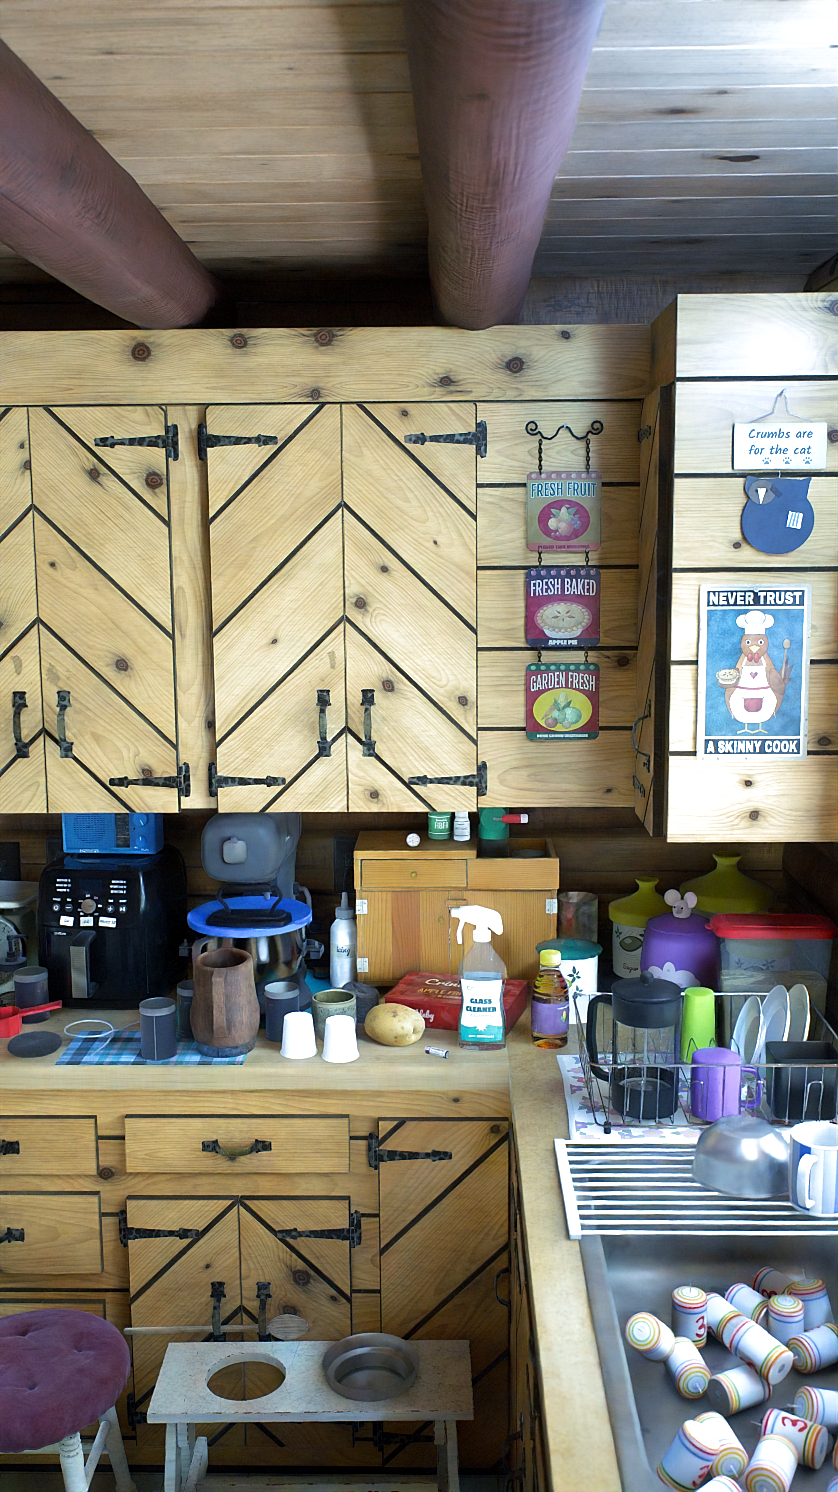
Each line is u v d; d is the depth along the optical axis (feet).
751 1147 6.476
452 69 3.878
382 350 8.366
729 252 8.704
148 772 8.764
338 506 8.500
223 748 8.730
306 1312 8.408
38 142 5.063
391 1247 8.333
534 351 8.347
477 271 6.526
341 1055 8.257
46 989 9.011
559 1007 8.394
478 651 8.679
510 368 8.365
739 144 6.332
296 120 5.910
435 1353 8.124
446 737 8.689
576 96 4.428
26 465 8.493
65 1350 7.918
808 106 5.777
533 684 8.677
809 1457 5.533
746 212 7.641
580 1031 7.699
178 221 7.743
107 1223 8.431
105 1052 8.432
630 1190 6.991
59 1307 8.450
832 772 7.679
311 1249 8.346
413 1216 8.300
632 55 5.150
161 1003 8.343
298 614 8.593
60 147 5.282
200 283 8.166
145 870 9.117
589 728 8.711
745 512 7.439
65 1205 8.349
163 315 7.933
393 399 8.408
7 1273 8.495
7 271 9.118
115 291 7.005
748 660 7.578
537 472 8.481
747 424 7.373
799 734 7.628
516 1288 7.467
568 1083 7.863
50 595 8.609
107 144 6.249
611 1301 5.632
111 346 8.397
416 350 8.361
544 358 8.352
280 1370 8.470
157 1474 9.043
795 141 6.292
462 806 8.752
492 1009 8.345
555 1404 4.971
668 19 4.800
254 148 6.332
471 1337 8.409
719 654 7.577
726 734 7.637
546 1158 6.952
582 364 8.352
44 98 5.130
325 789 8.755
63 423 8.460
